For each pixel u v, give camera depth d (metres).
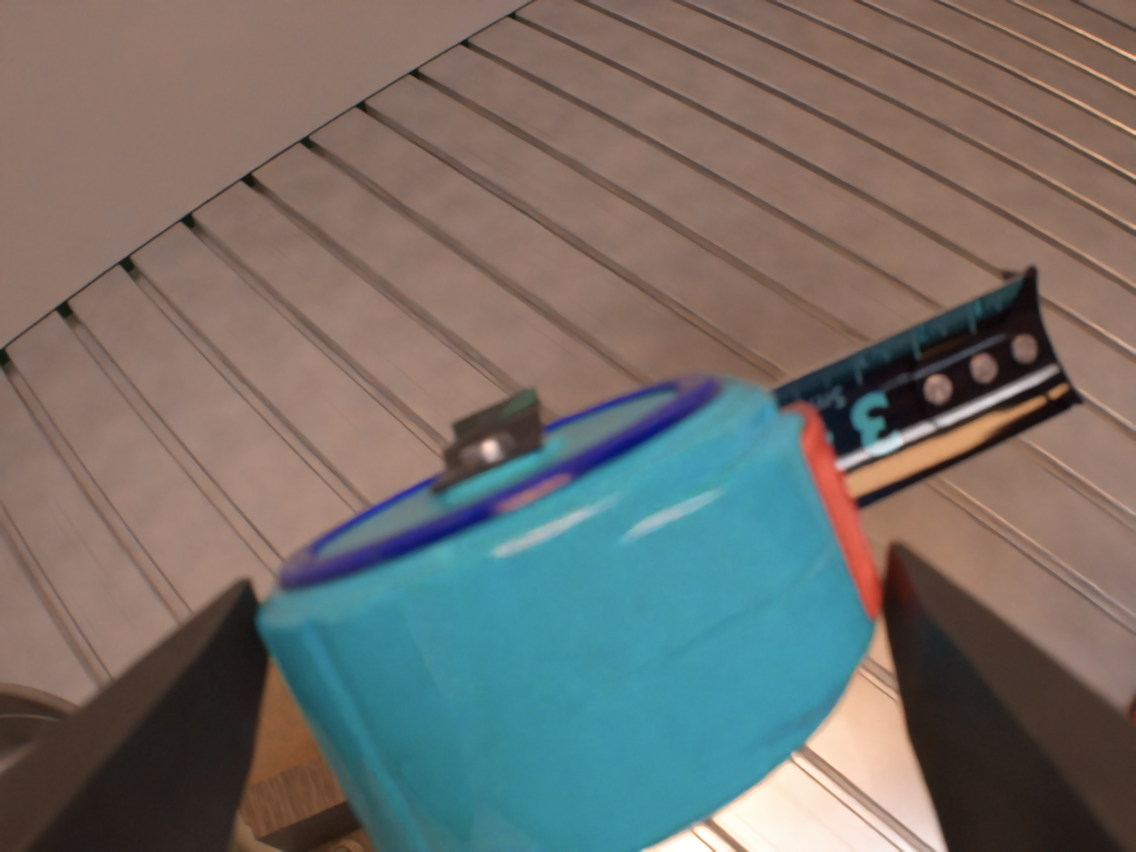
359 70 0.683
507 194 0.636
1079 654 0.425
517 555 0.075
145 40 0.534
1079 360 0.527
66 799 0.067
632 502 0.078
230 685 0.094
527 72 0.717
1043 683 0.072
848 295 0.563
